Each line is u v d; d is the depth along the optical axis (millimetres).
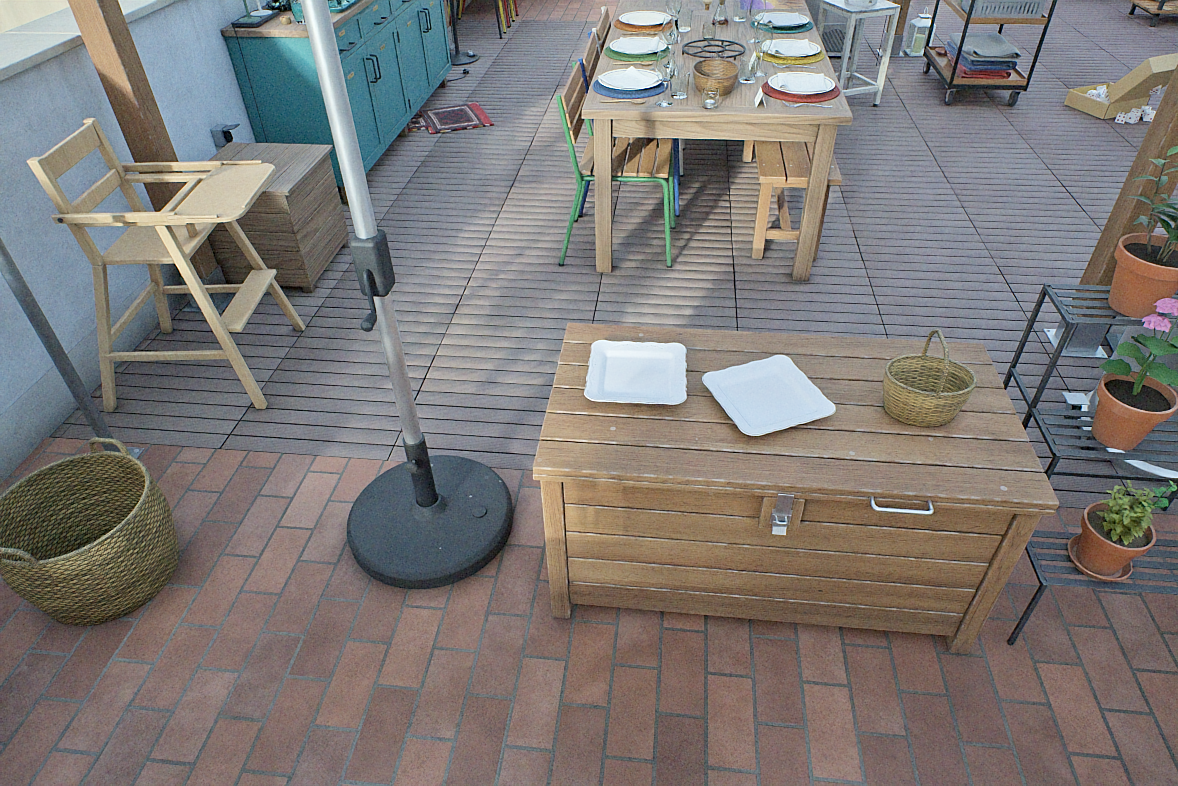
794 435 1769
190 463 2587
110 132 2923
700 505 1758
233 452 2625
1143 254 1766
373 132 4225
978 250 3615
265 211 3162
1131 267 1729
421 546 2208
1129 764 1767
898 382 1733
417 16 4802
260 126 3861
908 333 3104
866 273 3471
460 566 2165
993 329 3120
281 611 2125
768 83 3223
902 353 2006
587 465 1704
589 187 4222
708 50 3543
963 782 1742
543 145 4698
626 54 3570
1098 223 3804
